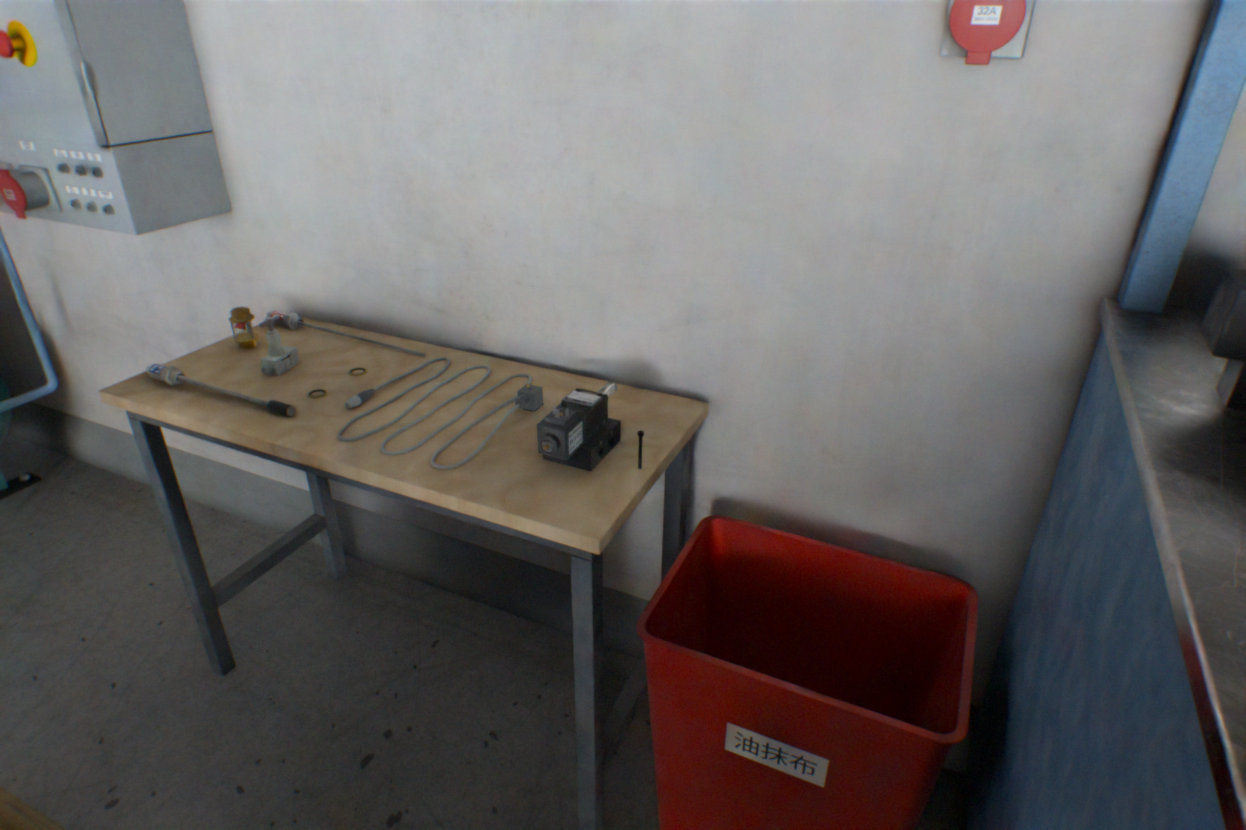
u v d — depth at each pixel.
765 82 0.970
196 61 1.358
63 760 1.319
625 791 1.272
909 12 0.873
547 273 1.234
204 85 1.379
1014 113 0.871
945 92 0.891
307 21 1.226
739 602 1.237
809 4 0.912
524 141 1.151
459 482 0.971
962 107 0.890
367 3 1.166
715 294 1.124
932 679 1.128
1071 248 0.903
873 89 0.921
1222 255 0.844
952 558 1.140
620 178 1.110
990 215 0.925
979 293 0.968
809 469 1.180
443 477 0.981
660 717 1.039
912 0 0.867
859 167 0.965
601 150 1.104
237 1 1.269
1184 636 0.423
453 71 1.153
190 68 1.351
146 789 1.271
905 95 0.910
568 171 1.141
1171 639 0.470
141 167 1.308
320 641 1.569
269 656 1.532
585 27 1.039
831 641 1.188
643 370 1.234
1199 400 0.654
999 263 0.943
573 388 1.211
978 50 0.809
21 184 1.329
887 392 1.074
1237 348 0.612
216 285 1.600
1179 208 0.790
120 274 1.728
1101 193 0.867
